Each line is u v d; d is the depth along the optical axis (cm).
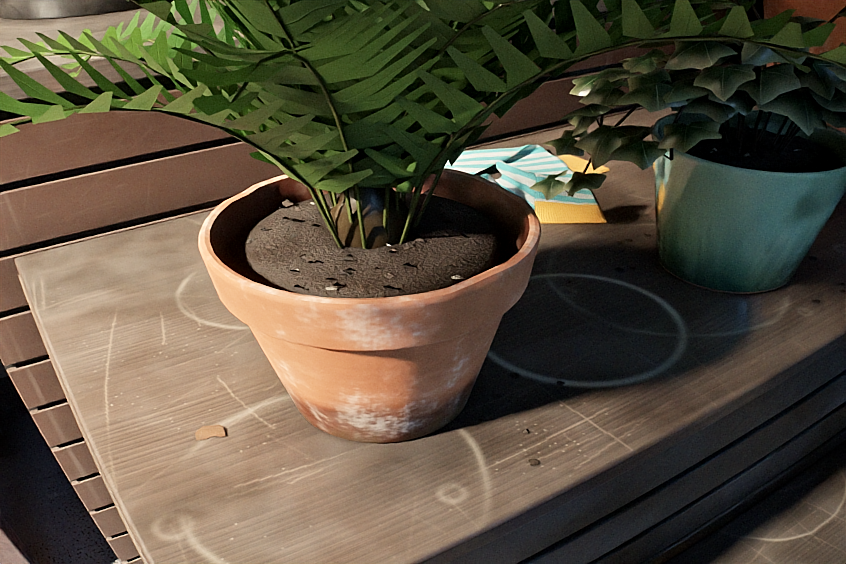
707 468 50.4
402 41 24.1
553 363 48.1
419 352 34.9
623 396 44.7
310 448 41.3
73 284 58.6
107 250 63.9
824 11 77.7
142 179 66.3
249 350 50.2
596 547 47.1
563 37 30.5
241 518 36.3
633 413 43.2
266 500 37.5
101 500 82.4
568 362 48.1
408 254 36.8
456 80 29.9
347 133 30.1
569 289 56.5
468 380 40.3
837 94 46.3
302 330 32.9
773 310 52.7
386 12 24.9
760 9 101.3
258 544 34.7
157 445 41.5
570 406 44.0
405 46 24.6
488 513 36.4
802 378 51.4
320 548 34.5
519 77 27.5
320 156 32.2
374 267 35.9
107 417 43.7
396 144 31.6
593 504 42.5
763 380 45.5
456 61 25.8
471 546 35.6
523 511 36.6
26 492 121.8
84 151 62.2
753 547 56.8
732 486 56.6
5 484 123.4
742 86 46.2
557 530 41.8
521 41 33.0
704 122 43.7
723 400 43.8
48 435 74.1
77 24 73.4
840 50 18.9
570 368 47.5
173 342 51.1
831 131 54.3
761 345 48.8
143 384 46.8
